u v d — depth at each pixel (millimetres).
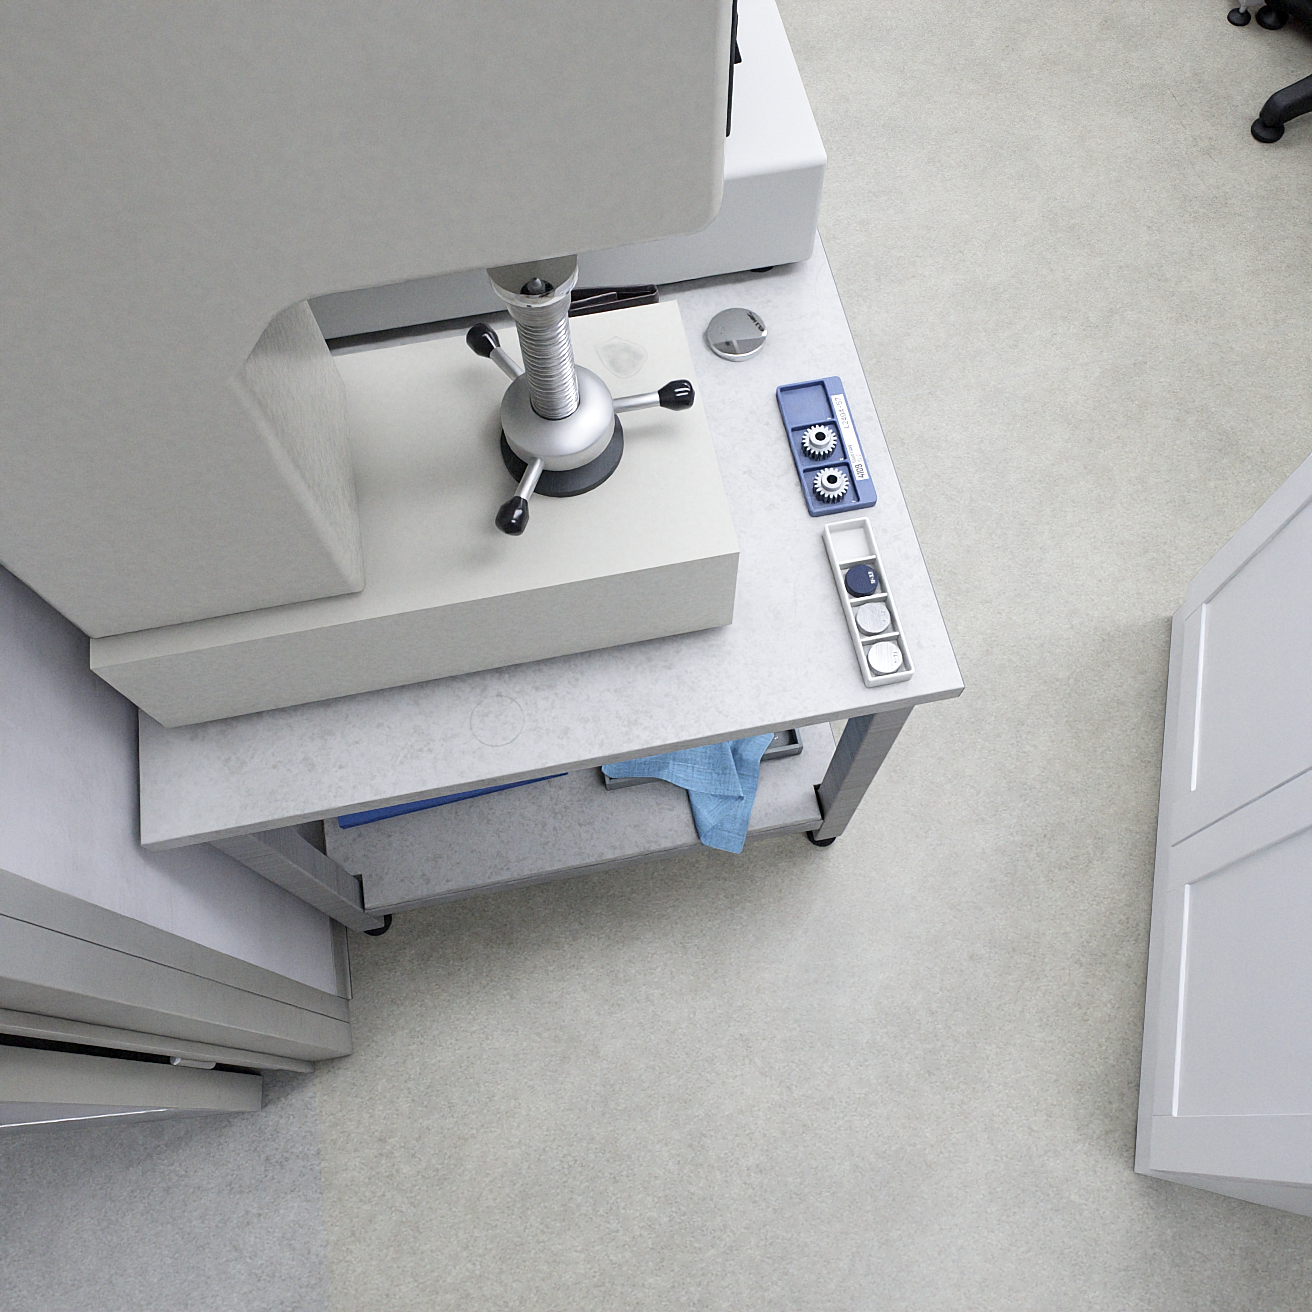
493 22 456
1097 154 2103
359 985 1544
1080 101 2155
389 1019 1526
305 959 1386
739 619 1024
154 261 534
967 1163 1450
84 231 510
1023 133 2126
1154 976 1509
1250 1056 1174
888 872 1594
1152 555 1782
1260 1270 1401
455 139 503
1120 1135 1461
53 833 831
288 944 1331
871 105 2158
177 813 961
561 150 520
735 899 1582
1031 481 1836
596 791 1469
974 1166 1449
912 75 2187
